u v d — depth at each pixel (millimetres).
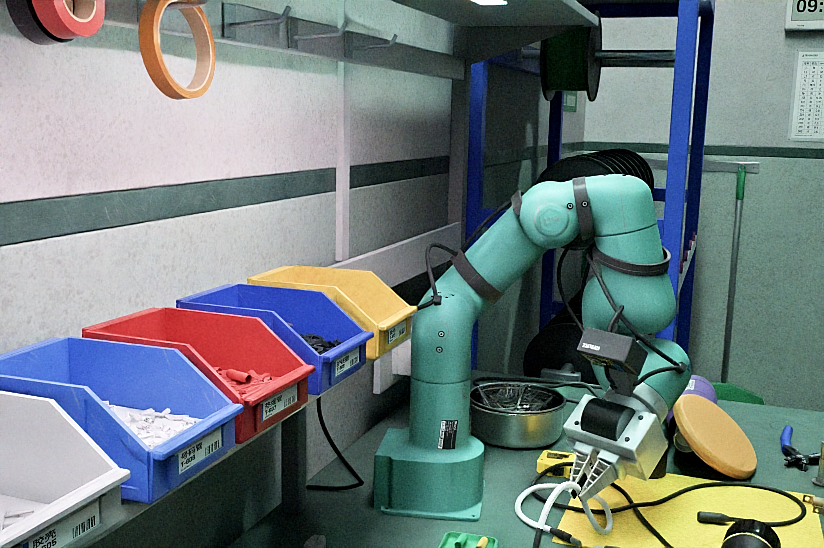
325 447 1367
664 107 3301
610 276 1111
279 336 811
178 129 943
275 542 1079
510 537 1106
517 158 2414
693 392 1456
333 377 819
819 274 3206
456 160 1737
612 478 1062
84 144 809
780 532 1130
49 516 473
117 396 693
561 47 1948
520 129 2421
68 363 703
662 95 3297
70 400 581
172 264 952
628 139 3363
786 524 1146
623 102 3349
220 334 795
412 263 1497
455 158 1737
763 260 3264
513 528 1130
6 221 729
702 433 1295
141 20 740
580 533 1114
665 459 1294
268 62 1110
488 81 2078
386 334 938
